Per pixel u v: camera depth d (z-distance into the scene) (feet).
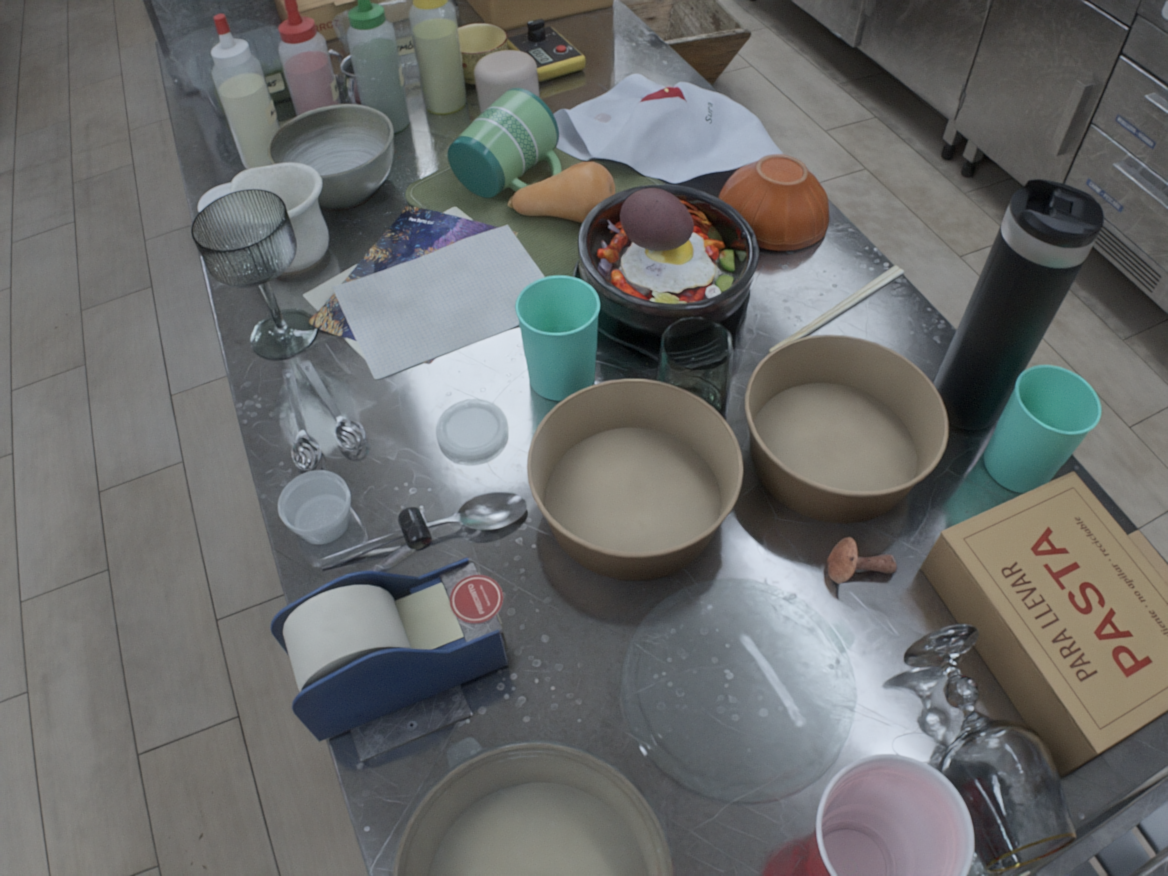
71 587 5.567
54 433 6.377
